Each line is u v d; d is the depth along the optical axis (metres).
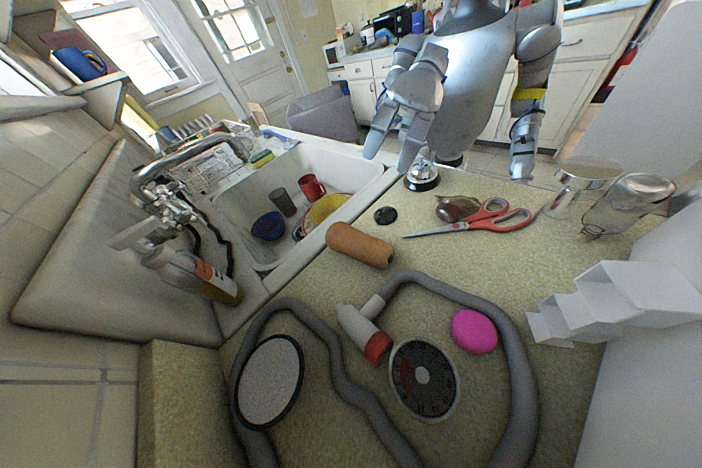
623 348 0.165
